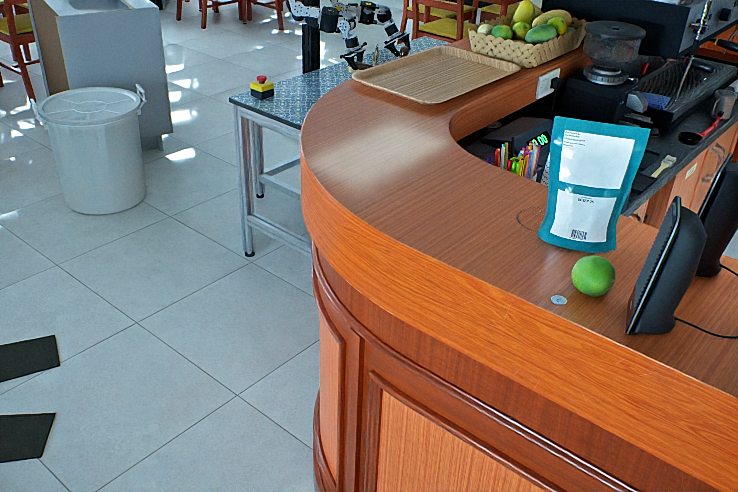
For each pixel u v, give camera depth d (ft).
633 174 3.863
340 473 5.986
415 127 5.582
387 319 4.666
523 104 6.848
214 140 14.205
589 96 7.113
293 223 11.518
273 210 11.860
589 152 3.831
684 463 3.403
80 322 9.174
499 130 6.355
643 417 3.456
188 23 21.493
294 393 8.208
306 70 11.130
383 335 4.763
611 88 6.995
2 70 17.310
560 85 7.069
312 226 5.049
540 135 6.293
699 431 3.281
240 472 7.218
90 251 10.604
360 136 5.393
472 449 4.605
